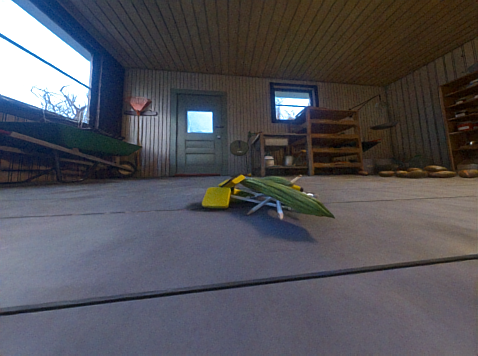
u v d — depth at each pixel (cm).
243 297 5.6
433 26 130.5
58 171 74.7
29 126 72.2
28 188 50.4
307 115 149.6
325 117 172.7
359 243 9.5
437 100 168.9
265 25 127.5
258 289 5.9
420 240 9.8
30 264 7.8
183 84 183.5
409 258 7.9
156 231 11.9
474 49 143.0
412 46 151.4
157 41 141.7
